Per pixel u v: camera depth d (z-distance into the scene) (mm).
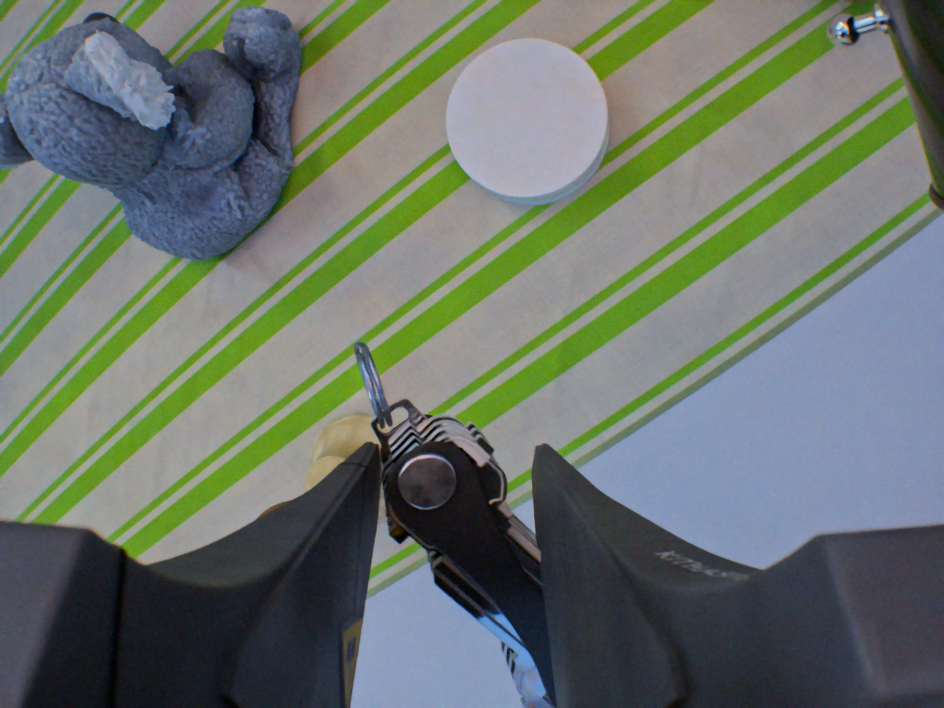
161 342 522
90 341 539
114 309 530
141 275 521
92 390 543
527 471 466
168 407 526
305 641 85
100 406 542
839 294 410
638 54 422
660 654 63
